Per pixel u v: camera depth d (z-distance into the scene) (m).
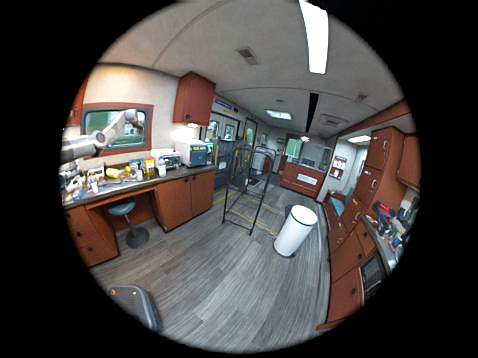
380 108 0.447
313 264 0.991
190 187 1.303
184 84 1.024
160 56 0.533
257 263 1.052
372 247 0.380
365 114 0.754
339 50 0.246
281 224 1.800
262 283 0.803
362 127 0.944
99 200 0.408
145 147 1.077
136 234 0.879
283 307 0.514
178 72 0.925
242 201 2.365
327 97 0.926
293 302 0.550
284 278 0.851
